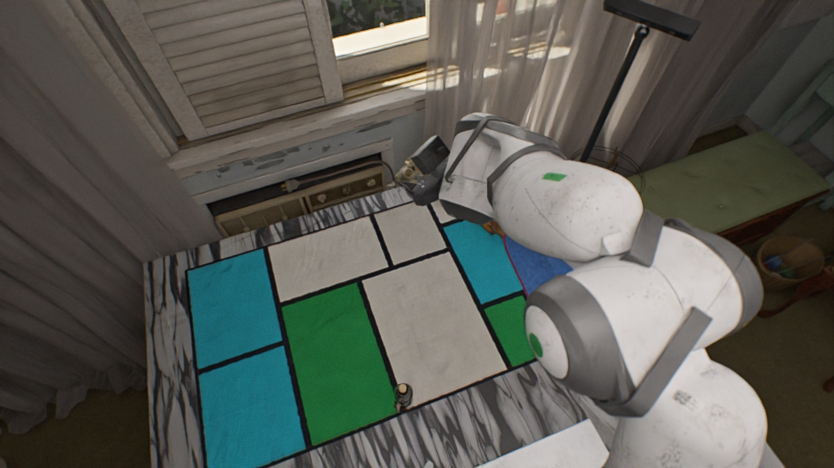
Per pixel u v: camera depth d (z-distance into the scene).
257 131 1.353
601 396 0.374
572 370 0.363
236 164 1.430
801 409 1.713
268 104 1.323
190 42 1.101
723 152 1.827
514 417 0.930
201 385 0.974
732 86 2.225
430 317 1.054
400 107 1.447
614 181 0.410
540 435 0.910
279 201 1.527
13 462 1.650
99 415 1.738
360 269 1.128
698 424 0.341
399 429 0.920
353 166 1.602
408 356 1.003
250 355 1.010
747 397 0.349
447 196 0.727
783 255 2.037
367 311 1.065
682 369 0.366
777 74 2.287
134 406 1.754
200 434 0.920
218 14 1.069
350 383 0.972
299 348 1.017
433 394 0.956
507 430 0.916
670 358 0.353
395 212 1.225
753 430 0.336
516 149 0.549
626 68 0.886
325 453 0.897
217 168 1.393
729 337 1.874
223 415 0.939
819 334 1.875
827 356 1.824
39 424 1.722
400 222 1.206
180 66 1.133
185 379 0.983
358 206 1.239
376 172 1.595
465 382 0.970
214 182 1.456
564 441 0.893
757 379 1.777
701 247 0.394
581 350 0.353
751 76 2.217
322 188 1.556
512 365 0.988
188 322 1.057
